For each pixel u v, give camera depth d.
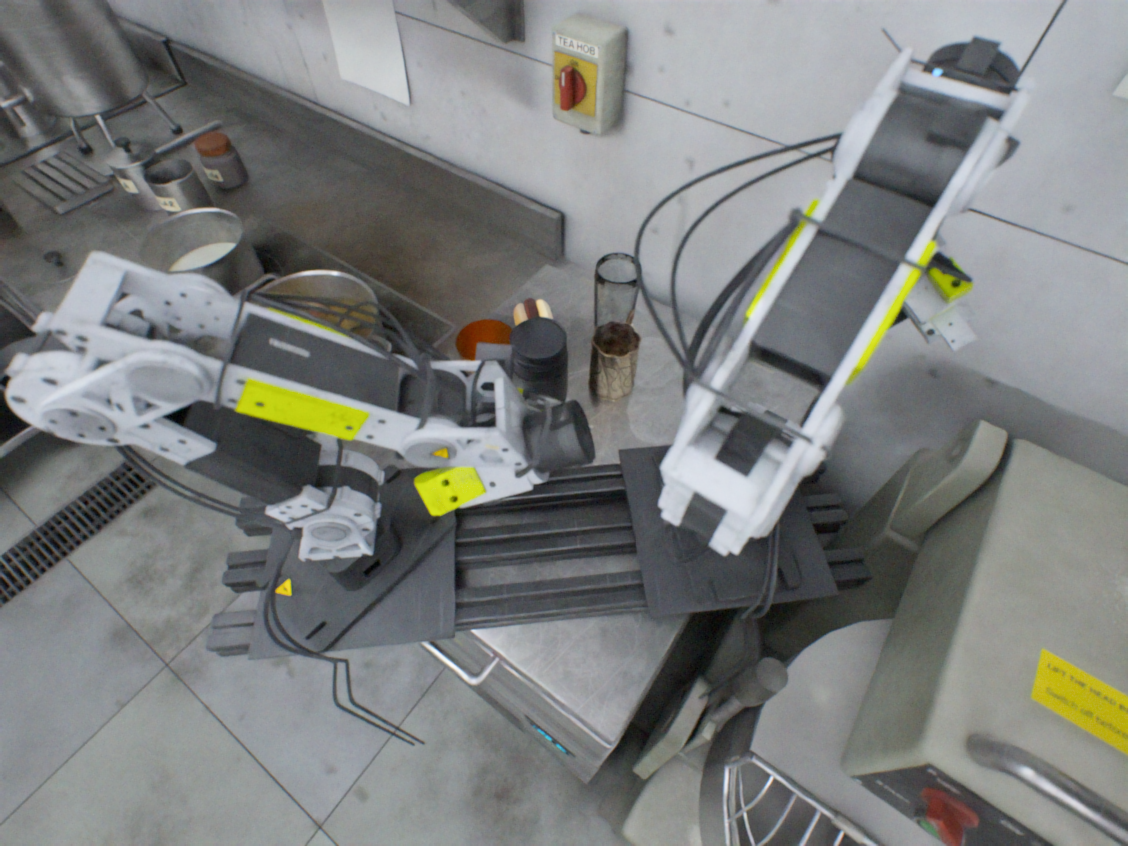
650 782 1.119
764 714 0.645
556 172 1.044
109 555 1.688
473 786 1.365
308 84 1.305
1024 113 0.604
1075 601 0.538
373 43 1.092
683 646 1.550
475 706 1.464
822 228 0.332
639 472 0.774
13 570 1.663
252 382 0.384
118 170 1.170
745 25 0.703
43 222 1.227
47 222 1.227
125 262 0.374
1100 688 0.495
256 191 1.295
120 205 1.262
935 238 0.459
